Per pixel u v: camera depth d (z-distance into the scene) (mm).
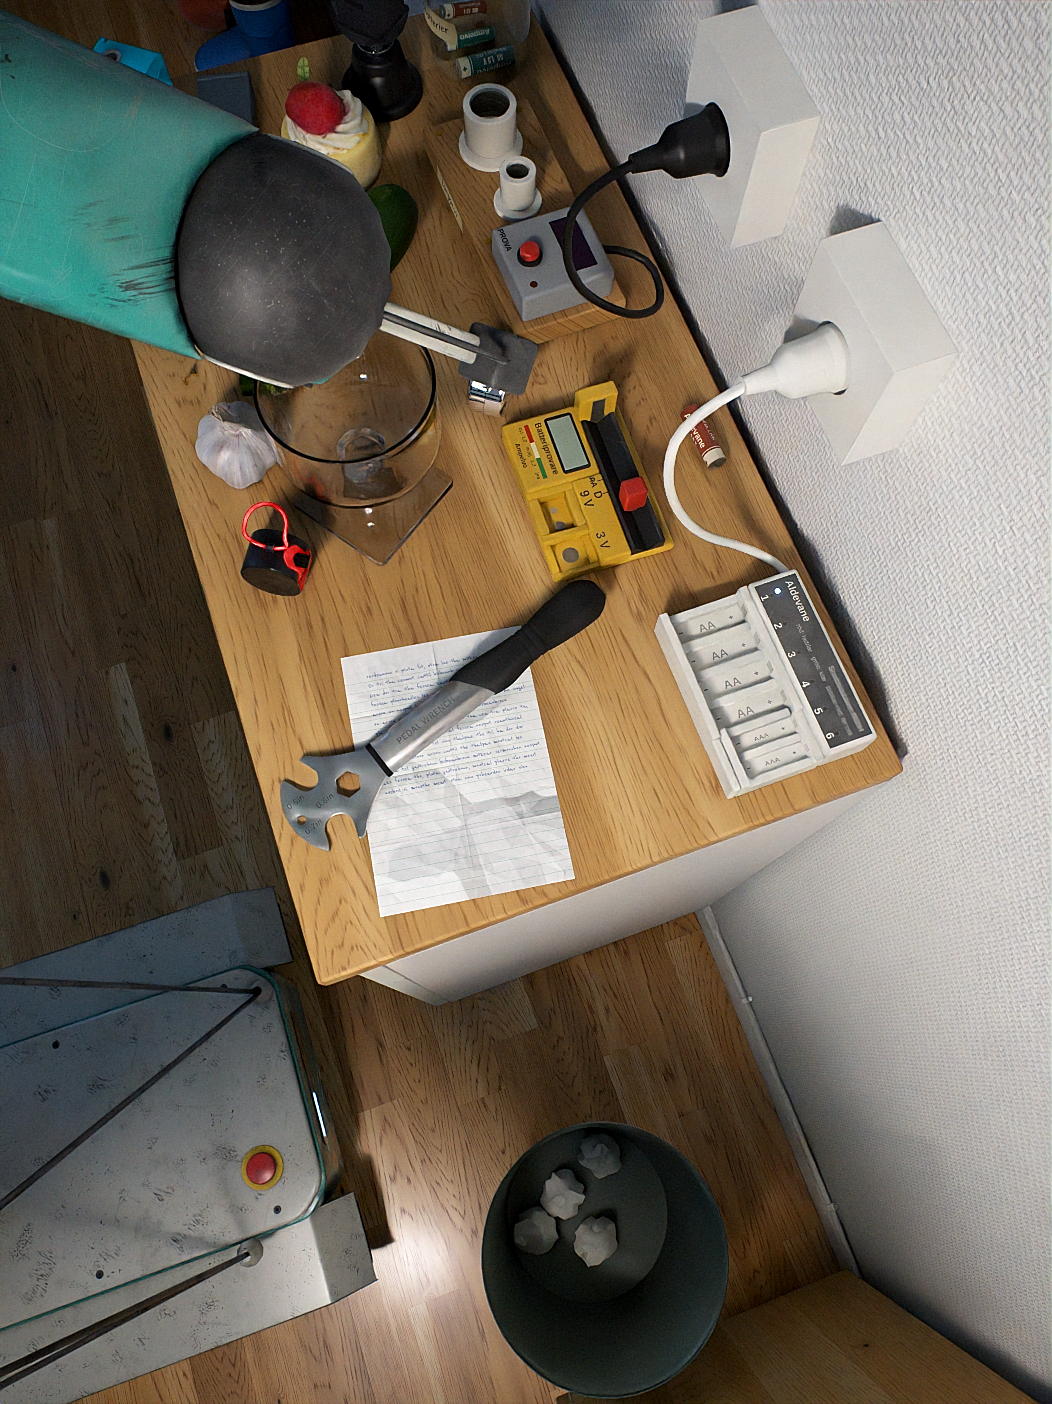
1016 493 501
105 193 275
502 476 749
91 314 296
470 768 681
